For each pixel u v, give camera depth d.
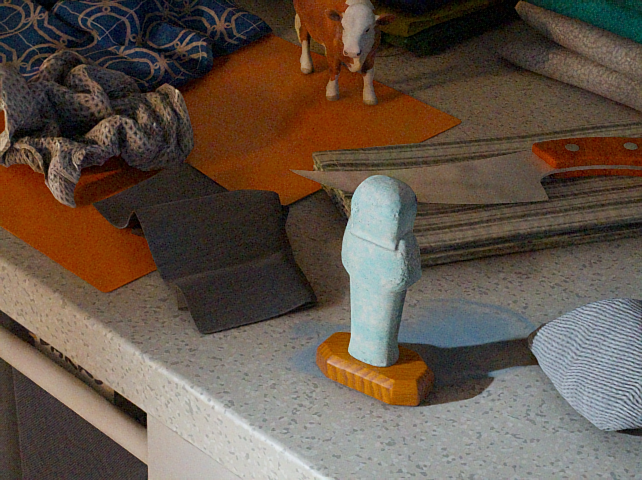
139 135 0.898
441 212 0.876
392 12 1.080
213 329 0.785
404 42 1.082
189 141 0.929
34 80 0.956
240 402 0.736
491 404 0.745
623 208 0.886
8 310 0.848
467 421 0.732
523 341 0.792
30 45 1.048
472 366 0.771
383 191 0.693
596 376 0.724
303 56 1.049
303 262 0.846
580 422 0.736
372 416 0.732
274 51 1.080
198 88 1.021
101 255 0.841
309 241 0.866
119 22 1.061
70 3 1.068
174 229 0.831
